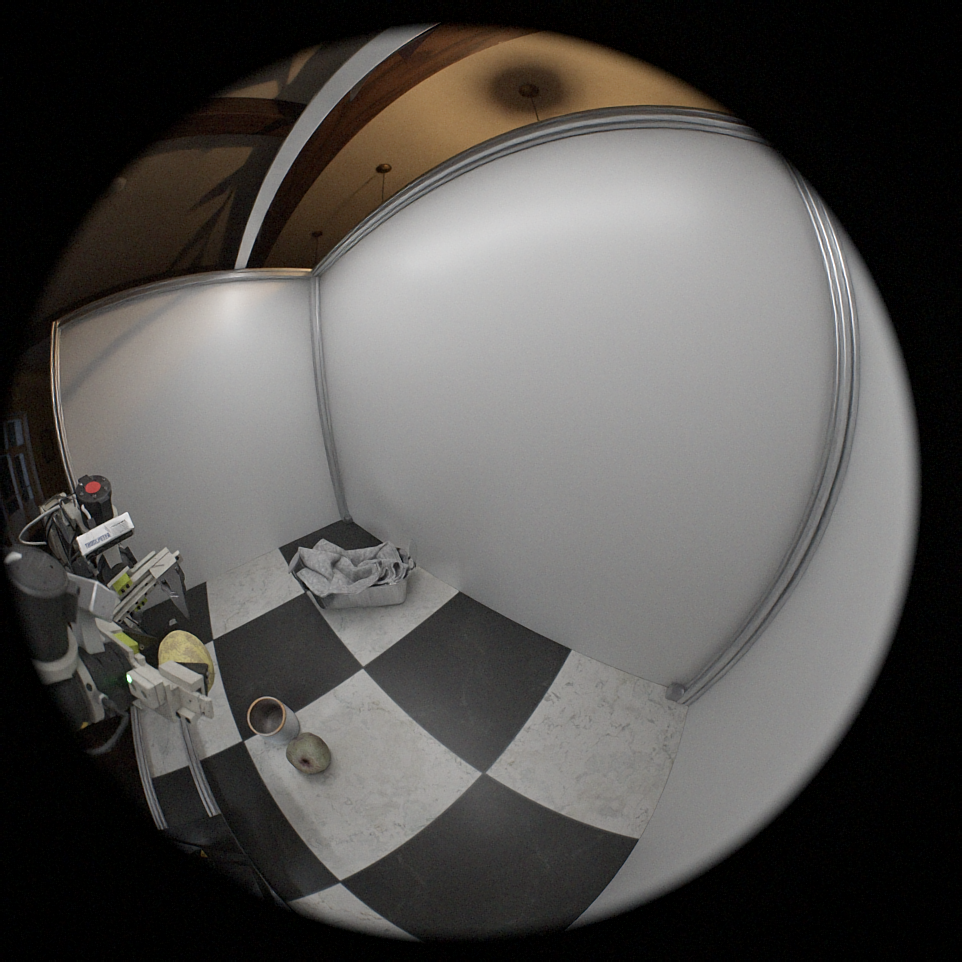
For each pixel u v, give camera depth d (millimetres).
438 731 322
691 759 141
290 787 175
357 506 915
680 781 121
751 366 156
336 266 572
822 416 97
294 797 160
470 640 510
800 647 81
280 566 722
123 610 122
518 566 490
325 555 567
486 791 216
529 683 402
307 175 565
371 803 186
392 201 339
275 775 186
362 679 412
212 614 487
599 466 331
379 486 750
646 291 209
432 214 334
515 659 457
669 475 268
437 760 271
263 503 748
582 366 301
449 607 602
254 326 574
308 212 1025
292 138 102
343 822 143
